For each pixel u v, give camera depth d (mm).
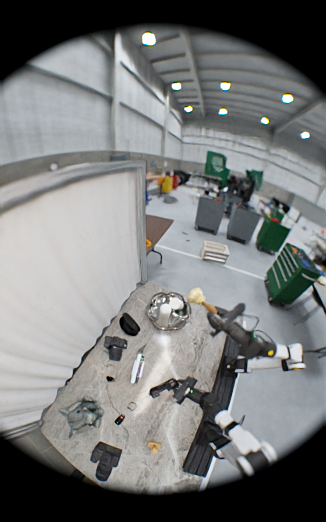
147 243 1574
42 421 211
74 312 459
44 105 1449
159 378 530
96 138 3872
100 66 1628
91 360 567
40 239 270
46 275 307
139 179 552
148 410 383
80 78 1569
